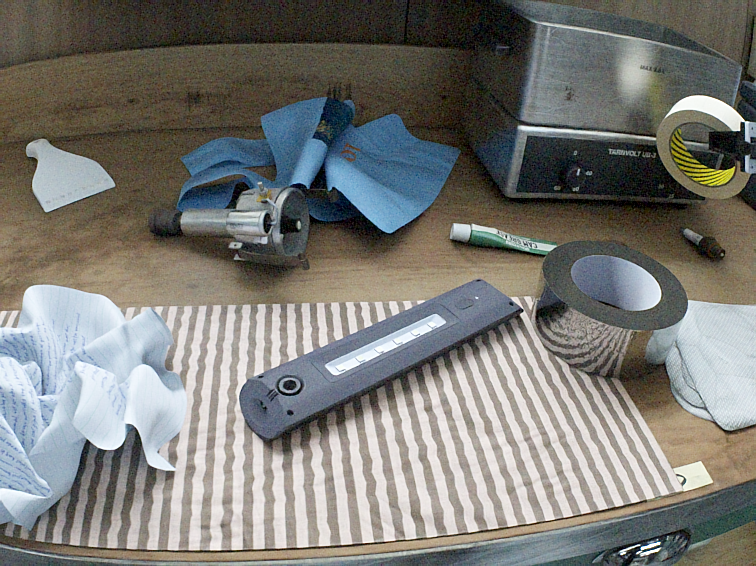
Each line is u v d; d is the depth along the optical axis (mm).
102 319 392
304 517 314
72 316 384
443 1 733
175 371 399
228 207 596
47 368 340
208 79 734
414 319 434
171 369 400
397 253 546
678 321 404
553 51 531
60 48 680
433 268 530
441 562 313
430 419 382
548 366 431
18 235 530
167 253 520
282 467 341
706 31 789
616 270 479
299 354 423
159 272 495
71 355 375
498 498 333
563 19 682
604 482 344
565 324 422
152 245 529
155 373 353
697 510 342
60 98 707
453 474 346
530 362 433
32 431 290
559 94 560
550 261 461
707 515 353
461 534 313
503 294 464
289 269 512
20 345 340
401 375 399
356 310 470
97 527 290
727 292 538
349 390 373
